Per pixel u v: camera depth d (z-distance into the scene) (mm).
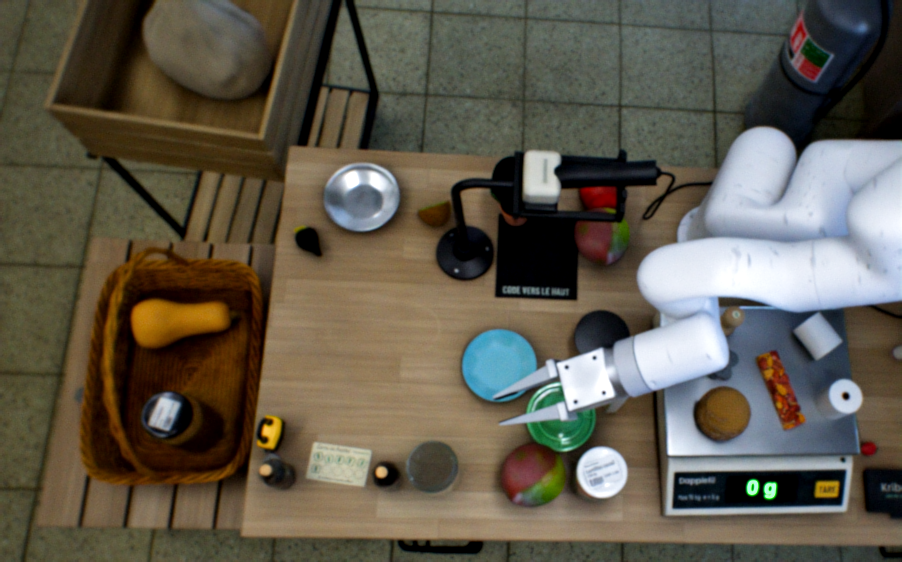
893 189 860
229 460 1528
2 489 2041
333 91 2315
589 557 2122
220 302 1575
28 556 2004
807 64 2110
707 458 1214
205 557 2039
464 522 1232
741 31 2627
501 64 2513
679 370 988
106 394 1235
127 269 1300
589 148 2458
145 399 1546
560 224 1382
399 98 2449
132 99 1711
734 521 1269
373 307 1314
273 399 1258
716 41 2608
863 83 2613
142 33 1757
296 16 1614
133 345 1573
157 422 1374
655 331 1011
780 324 1262
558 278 1354
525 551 2112
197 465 1523
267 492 1219
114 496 1498
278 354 1278
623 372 1006
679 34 2603
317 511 1217
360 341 1296
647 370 997
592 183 1063
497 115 2462
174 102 1718
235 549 2051
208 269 1557
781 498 1235
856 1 1937
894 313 1393
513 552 2108
